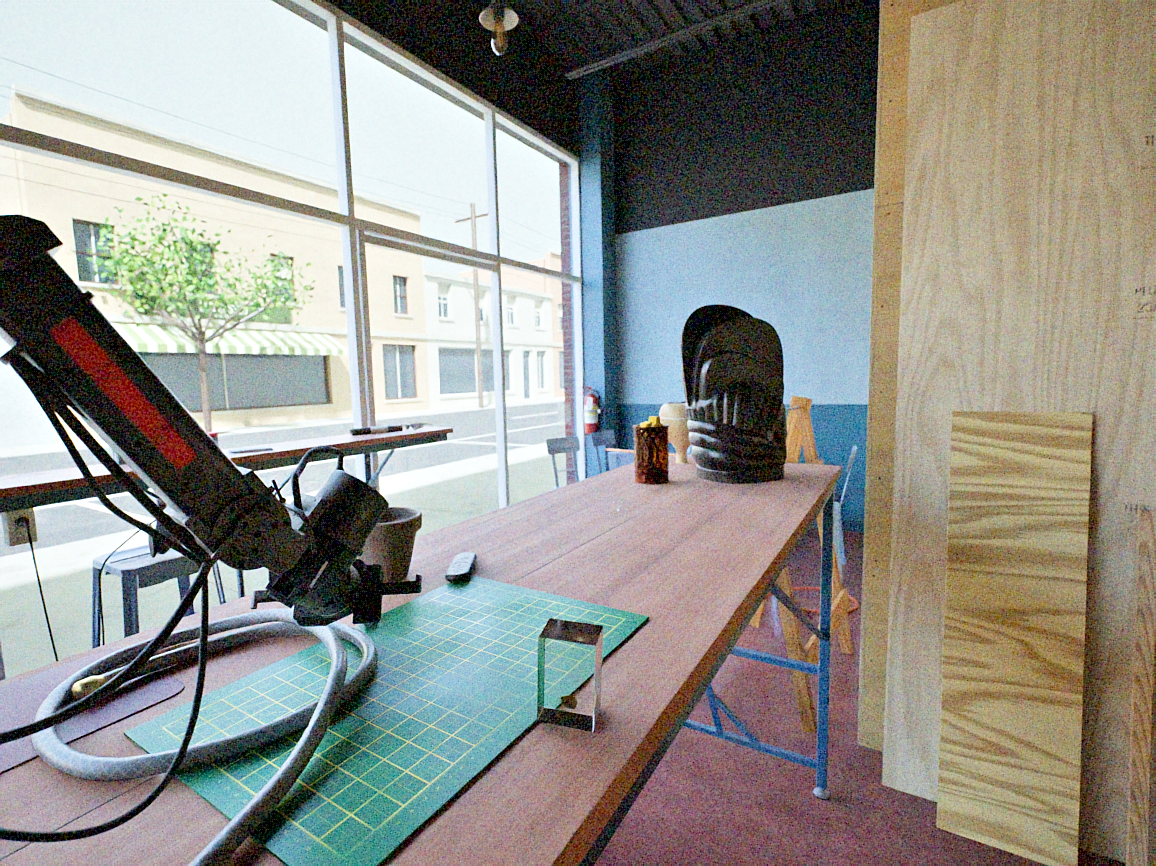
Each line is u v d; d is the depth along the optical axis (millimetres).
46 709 505
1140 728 1470
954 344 1704
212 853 346
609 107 5424
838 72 4441
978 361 1674
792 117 4650
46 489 1868
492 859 354
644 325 5548
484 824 382
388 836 371
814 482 1496
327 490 510
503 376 4536
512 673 570
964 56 1665
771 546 964
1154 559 1467
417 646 634
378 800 403
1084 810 1581
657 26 4690
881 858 1577
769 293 4888
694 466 1807
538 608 729
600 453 5627
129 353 382
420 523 849
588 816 387
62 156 2179
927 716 1777
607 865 1581
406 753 453
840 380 4656
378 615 594
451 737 471
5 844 377
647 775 496
